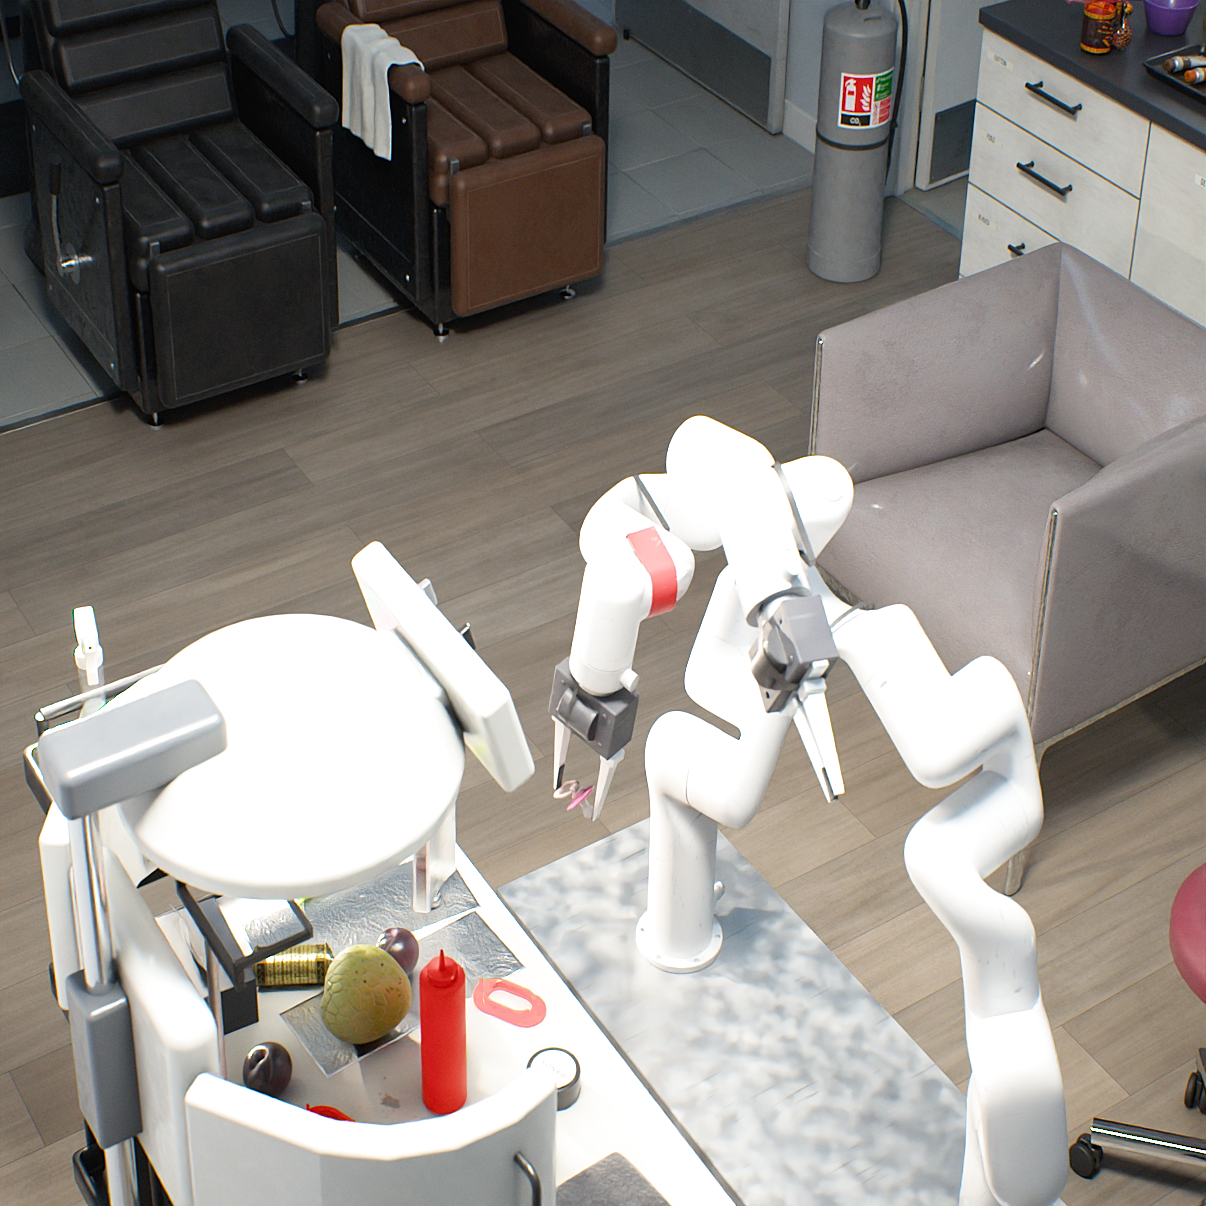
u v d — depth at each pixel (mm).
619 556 2627
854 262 6156
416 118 5531
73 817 2172
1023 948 2431
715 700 3001
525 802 4454
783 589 2357
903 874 4320
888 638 2391
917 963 4132
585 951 3166
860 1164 2879
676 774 3000
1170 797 4519
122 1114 2365
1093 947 4177
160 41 5570
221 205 5331
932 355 4422
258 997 2813
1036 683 4053
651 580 2625
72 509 5218
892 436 4434
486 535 5180
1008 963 2429
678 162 6752
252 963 2321
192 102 5623
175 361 5296
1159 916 4247
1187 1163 3662
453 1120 2158
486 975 2854
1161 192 4755
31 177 6084
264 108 5626
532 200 5700
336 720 2282
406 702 2318
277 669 2340
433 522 5216
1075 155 4955
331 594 4983
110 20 5508
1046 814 4468
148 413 5436
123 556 5076
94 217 5234
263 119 5648
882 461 4459
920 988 4083
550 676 4774
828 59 5943
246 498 5273
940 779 2381
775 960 3162
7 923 4151
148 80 5574
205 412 5567
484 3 6030
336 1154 2131
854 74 5914
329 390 5665
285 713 2283
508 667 4794
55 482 5305
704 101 7104
